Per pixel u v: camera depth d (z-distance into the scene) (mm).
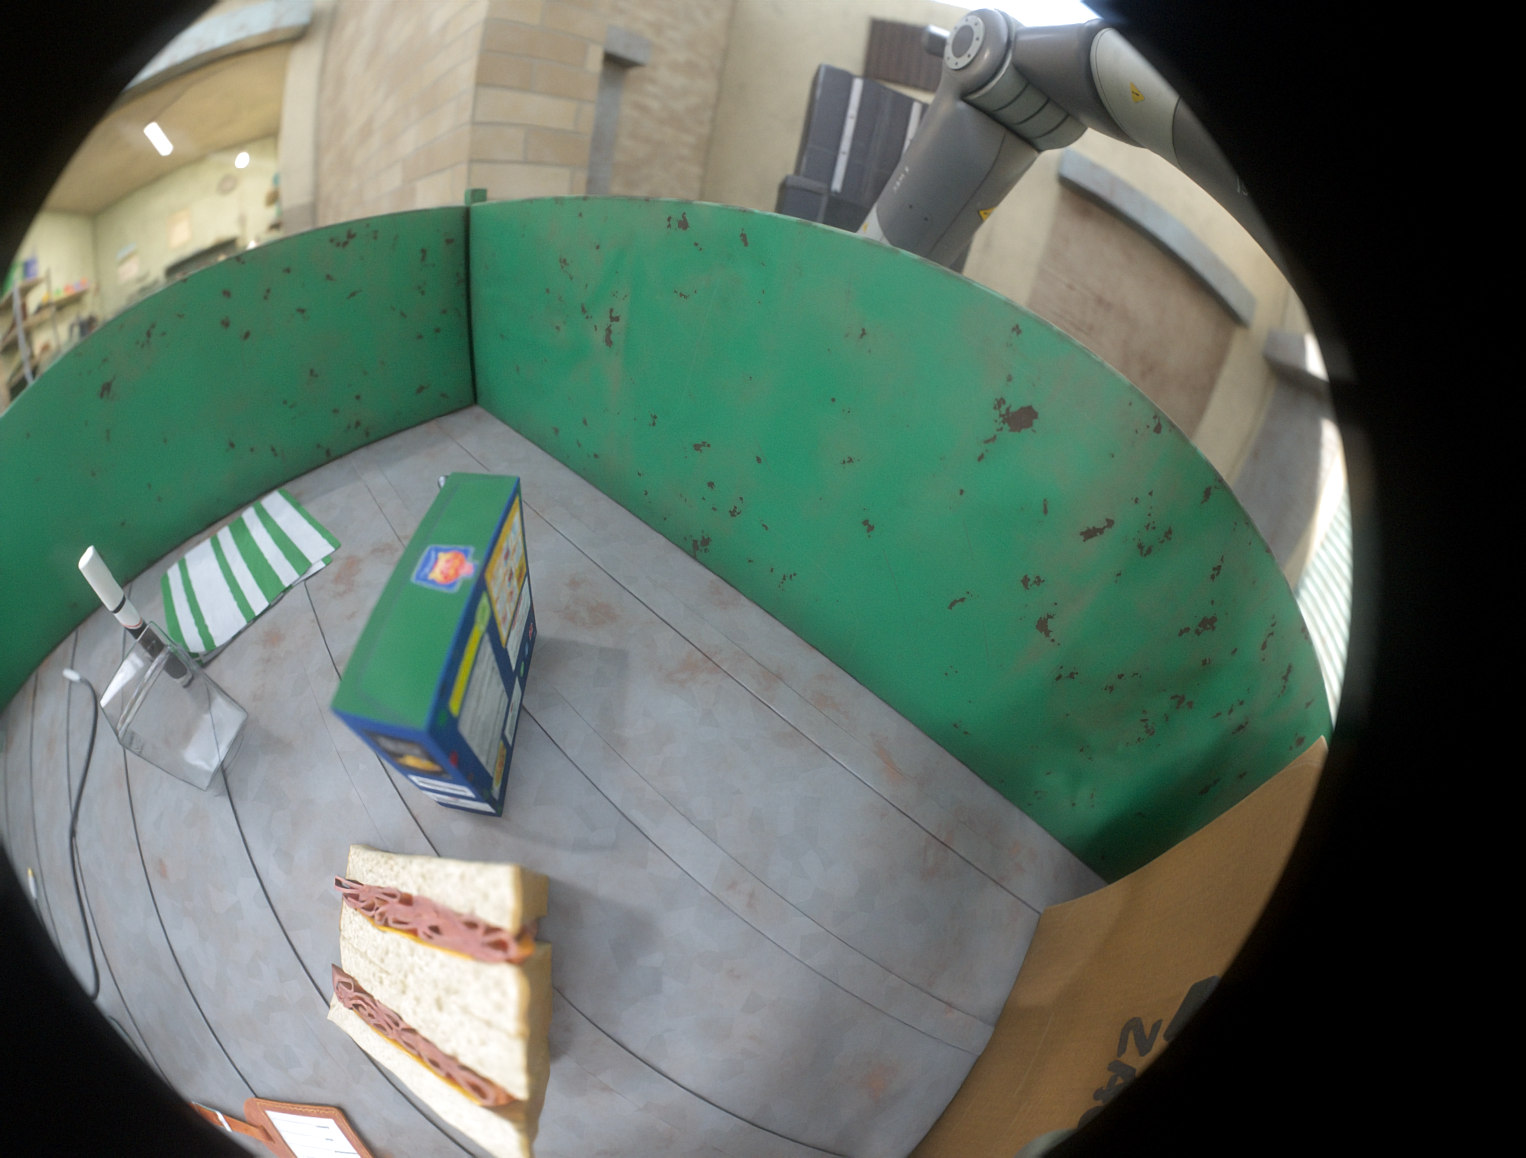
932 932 156
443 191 595
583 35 396
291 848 150
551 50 398
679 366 276
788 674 291
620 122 2438
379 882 130
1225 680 66
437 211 316
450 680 125
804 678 290
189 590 238
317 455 383
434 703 112
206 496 284
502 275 358
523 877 105
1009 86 68
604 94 2124
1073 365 110
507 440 467
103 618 183
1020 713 195
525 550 227
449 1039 66
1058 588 155
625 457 363
